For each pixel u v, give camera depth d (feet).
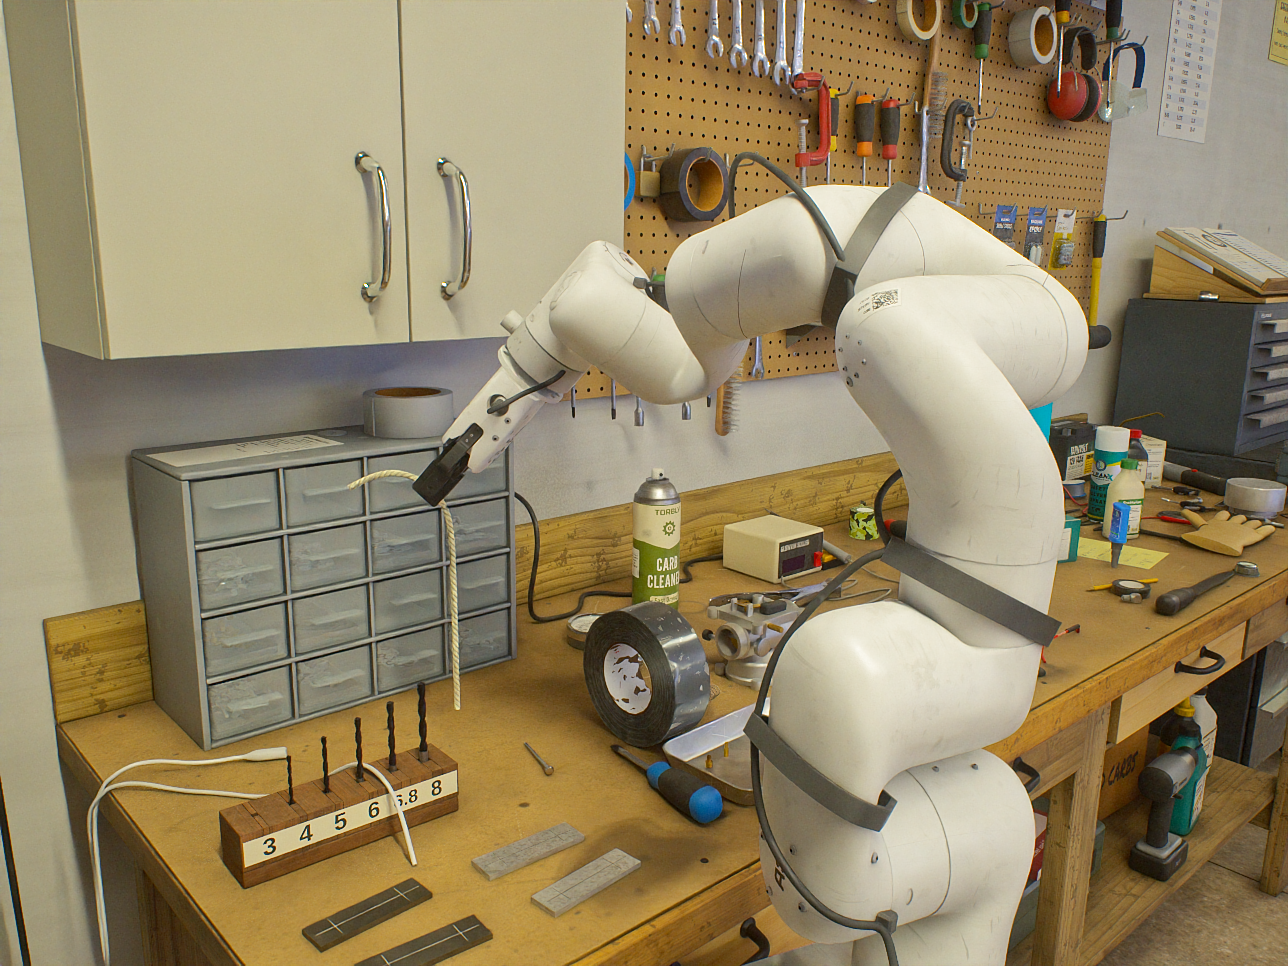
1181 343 8.492
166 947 3.971
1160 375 8.649
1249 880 8.043
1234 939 7.351
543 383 3.127
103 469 3.823
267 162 3.237
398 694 4.114
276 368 4.184
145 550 3.822
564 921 2.753
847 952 3.114
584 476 5.354
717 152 5.469
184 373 3.952
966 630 1.904
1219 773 8.012
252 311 3.288
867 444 6.931
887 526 6.503
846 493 6.762
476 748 3.685
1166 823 6.622
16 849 3.856
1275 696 8.701
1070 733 4.740
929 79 6.444
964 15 6.473
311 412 4.315
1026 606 1.884
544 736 3.782
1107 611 5.175
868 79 6.168
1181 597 5.143
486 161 3.747
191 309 3.165
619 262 3.052
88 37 2.859
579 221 4.066
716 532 5.999
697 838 3.145
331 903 2.814
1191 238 8.702
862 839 1.853
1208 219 9.923
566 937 2.690
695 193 5.418
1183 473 7.994
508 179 3.821
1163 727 7.616
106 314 3.012
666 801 3.353
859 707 1.803
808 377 6.402
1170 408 8.627
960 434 1.788
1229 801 7.606
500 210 3.822
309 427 4.321
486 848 3.079
